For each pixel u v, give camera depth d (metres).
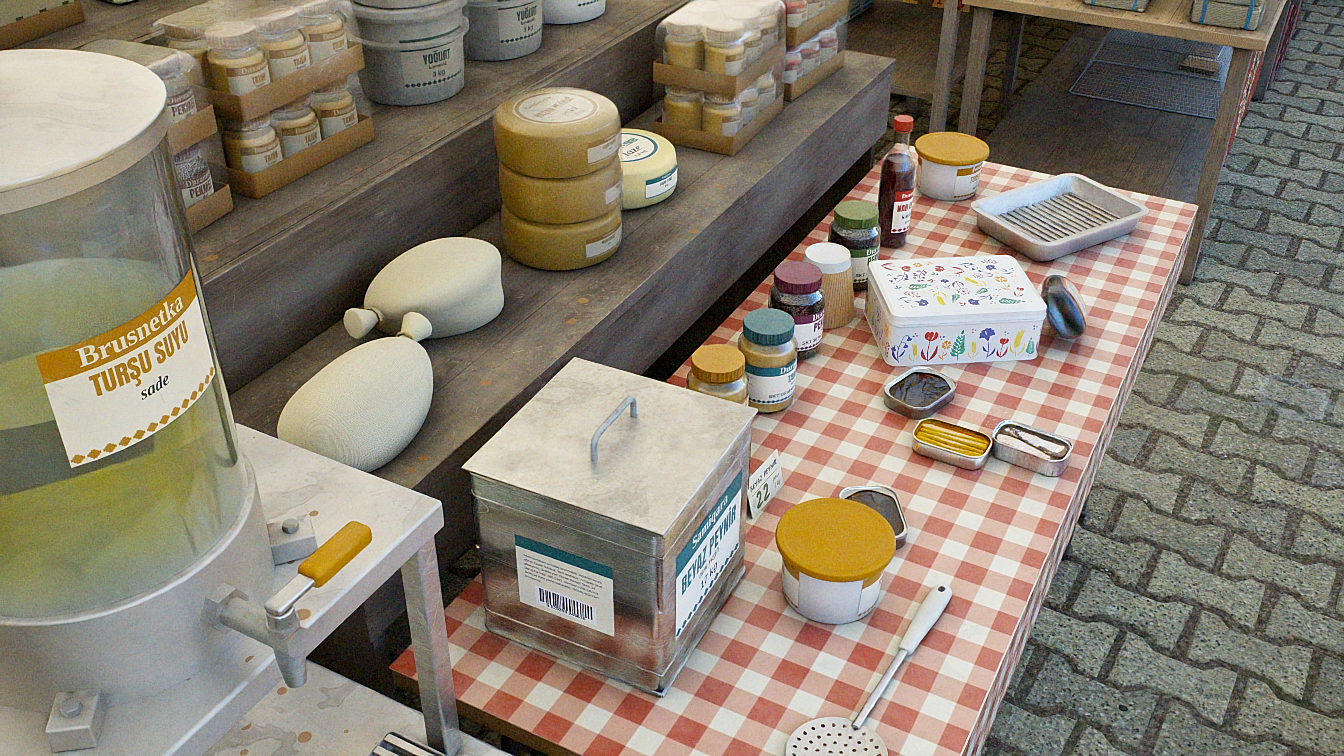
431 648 1.173
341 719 1.307
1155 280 2.161
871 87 2.456
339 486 1.119
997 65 5.124
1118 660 2.427
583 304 1.735
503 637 1.460
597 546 1.308
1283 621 2.515
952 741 1.337
